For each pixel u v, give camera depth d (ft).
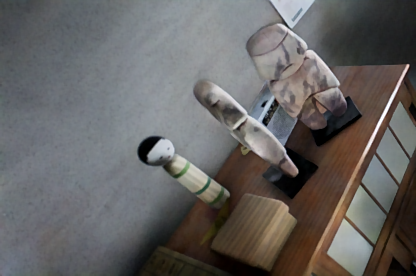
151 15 2.809
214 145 3.224
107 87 2.588
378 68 3.227
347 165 2.627
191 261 2.458
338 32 4.479
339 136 2.853
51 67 2.347
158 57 2.851
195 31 3.079
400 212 3.102
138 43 2.740
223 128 3.289
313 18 4.146
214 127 3.222
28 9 2.259
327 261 2.423
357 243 2.686
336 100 2.839
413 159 3.289
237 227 2.338
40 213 2.314
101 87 2.560
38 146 2.303
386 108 2.865
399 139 3.119
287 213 2.397
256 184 2.856
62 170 2.397
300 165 2.757
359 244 2.705
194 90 2.271
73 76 2.436
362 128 2.814
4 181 2.185
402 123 3.154
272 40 2.422
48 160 2.341
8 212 2.200
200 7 3.111
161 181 2.880
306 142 2.953
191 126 3.061
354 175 2.556
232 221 2.388
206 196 2.735
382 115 2.827
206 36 3.155
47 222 2.341
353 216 2.646
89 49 2.503
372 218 2.828
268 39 2.412
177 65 2.966
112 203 2.621
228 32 3.318
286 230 2.392
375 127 2.768
